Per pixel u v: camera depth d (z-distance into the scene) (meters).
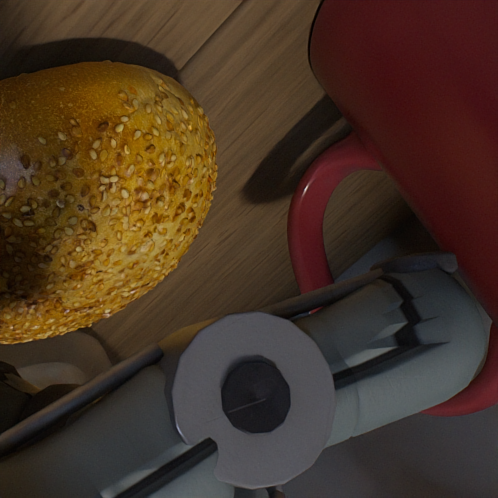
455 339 0.105
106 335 0.325
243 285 0.343
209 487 0.096
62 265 0.194
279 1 0.222
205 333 0.098
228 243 0.311
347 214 0.334
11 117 0.185
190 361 0.098
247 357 0.099
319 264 0.266
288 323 0.101
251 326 0.100
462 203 0.204
